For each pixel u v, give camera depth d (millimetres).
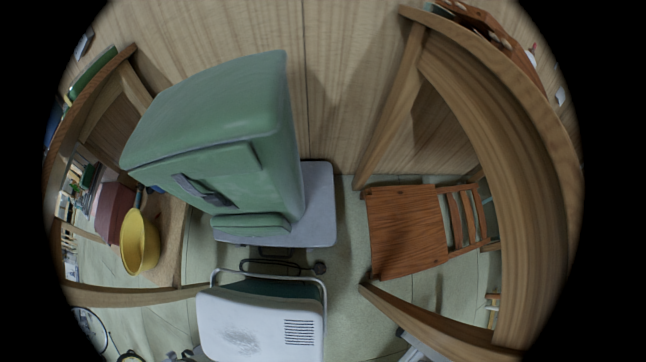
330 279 600
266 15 178
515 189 60
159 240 383
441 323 125
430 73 168
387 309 292
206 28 167
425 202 641
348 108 419
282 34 223
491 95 73
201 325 241
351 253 646
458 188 684
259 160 174
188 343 375
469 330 69
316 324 269
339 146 589
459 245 567
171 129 121
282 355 226
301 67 302
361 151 616
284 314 280
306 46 253
